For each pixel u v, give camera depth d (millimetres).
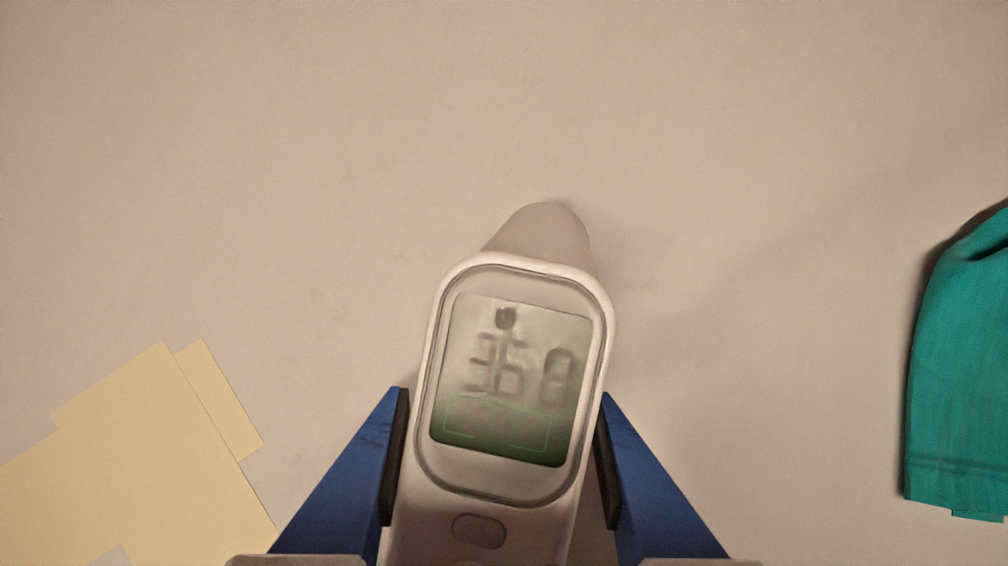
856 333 174
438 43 192
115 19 194
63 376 174
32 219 182
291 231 181
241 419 171
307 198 183
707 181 182
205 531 165
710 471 167
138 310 177
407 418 145
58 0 196
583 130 186
